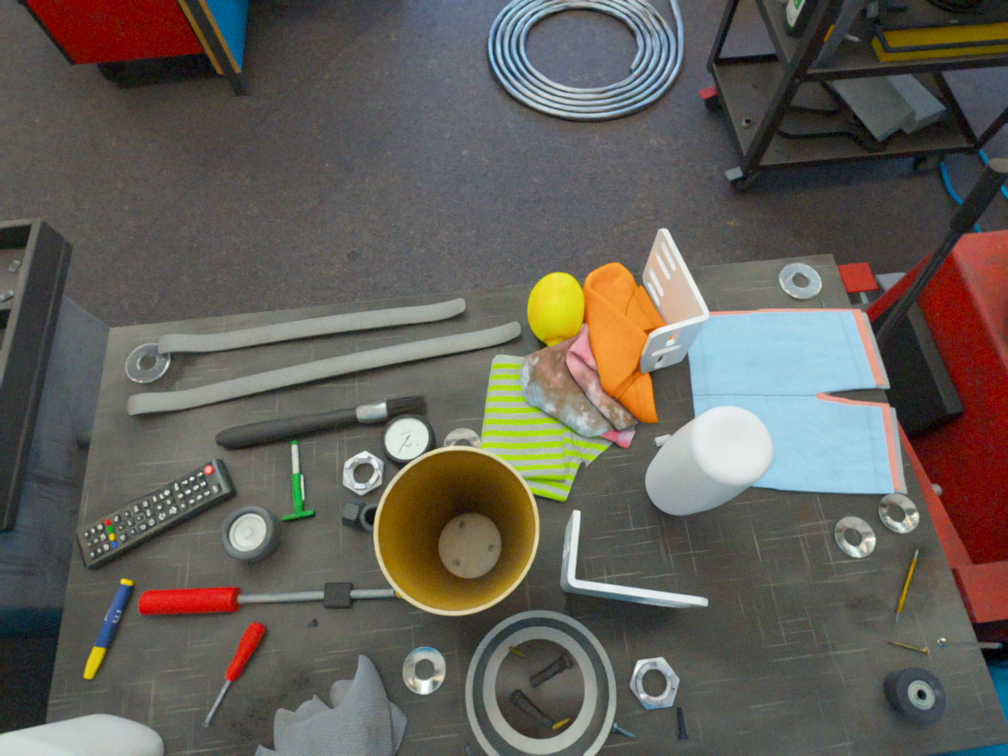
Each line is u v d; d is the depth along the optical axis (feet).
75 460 3.012
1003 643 4.752
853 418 2.387
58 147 6.830
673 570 2.185
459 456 1.884
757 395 2.428
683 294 2.289
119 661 2.074
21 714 4.590
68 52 6.483
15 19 7.691
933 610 2.125
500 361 2.477
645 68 7.188
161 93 7.149
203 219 6.417
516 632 2.065
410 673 2.051
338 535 2.240
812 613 2.125
